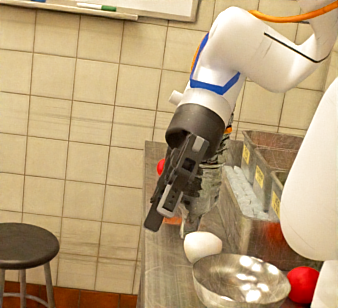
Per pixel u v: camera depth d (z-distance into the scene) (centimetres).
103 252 214.8
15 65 192.4
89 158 203.5
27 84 194.6
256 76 74.8
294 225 51.4
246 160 135.2
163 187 75.0
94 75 194.7
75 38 190.7
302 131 204.1
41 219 209.7
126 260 216.3
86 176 205.5
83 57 192.7
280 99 200.2
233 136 203.5
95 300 220.1
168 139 76.0
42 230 192.5
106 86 196.1
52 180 205.3
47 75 194.0
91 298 219.8
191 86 76.7
